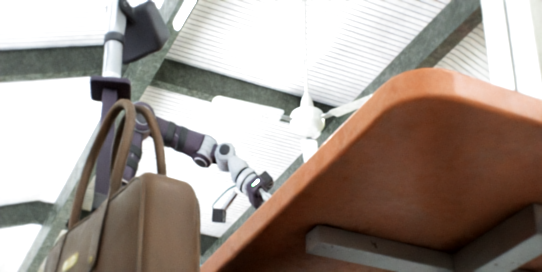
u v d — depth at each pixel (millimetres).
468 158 1049
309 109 5675
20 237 9916
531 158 1050
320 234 1198
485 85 967
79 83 7176
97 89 1327
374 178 1091
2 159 7967
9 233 9704
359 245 1221
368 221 1199
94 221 966
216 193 9008
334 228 1213
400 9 6465
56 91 7167
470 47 6845
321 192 1123
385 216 1186
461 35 5981
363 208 1164
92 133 7503
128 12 1395
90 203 9187
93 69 6626
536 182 1103
